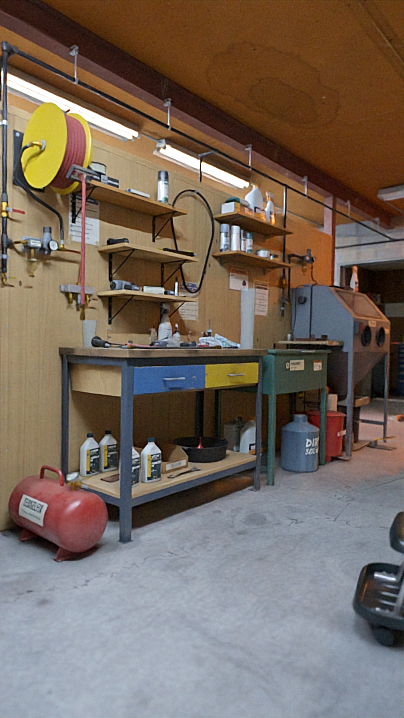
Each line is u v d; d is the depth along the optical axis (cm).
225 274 356.6
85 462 250.4
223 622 160.0
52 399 249.6
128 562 202.2
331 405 415.8
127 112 351.7
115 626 156.7
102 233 270.2
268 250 377.0
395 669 138.2
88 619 160.4
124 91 322.2
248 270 378.6
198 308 334.8
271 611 167.0
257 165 452.1
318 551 216.0
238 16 246.3
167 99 302.5
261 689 129.3
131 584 183.9
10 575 189.3
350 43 266.8
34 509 208.8
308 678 133.9
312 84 309.5
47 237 234.8
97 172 246.8
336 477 336.9
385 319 454.3
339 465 370.6
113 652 143.6
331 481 326.9
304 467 348.0
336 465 370.4
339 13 242.8
